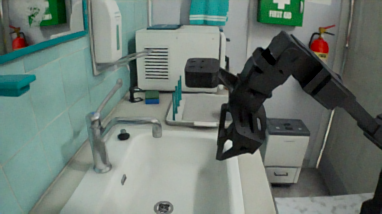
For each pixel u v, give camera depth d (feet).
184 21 5.379
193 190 2.523
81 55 2.371
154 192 2.478
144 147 2.735
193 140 2.719
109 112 3.255
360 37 4.566
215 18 5.065
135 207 2.238
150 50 2.675
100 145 1.970
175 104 3.227
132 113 3.284
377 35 3.882
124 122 1.870
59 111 2.037
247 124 1.057
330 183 5.651
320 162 6.456
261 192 1.914
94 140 1.933
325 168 6.076
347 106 1.050
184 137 2.720
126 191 2.201
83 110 2.502
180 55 3.687
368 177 4.010
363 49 4.470
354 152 4.674
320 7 4.888
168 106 3.516
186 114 3.180
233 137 1.060
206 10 4.987
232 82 1.117
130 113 3.284
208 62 1.105
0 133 1.307
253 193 1.906
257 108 1.134
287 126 5.423
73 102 2.281
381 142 1.118
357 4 4.502
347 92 1.017
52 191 1.832
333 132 5.820
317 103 5.872
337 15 4.900
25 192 1.544
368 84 4.257
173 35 3.567
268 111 6.103
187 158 2.778
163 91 4.089
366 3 4.137
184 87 3.898
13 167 1.429
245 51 5.533
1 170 1.304
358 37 4.639
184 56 3.688
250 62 1.041
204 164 2.772
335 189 5.327
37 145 1.721
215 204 2.256
